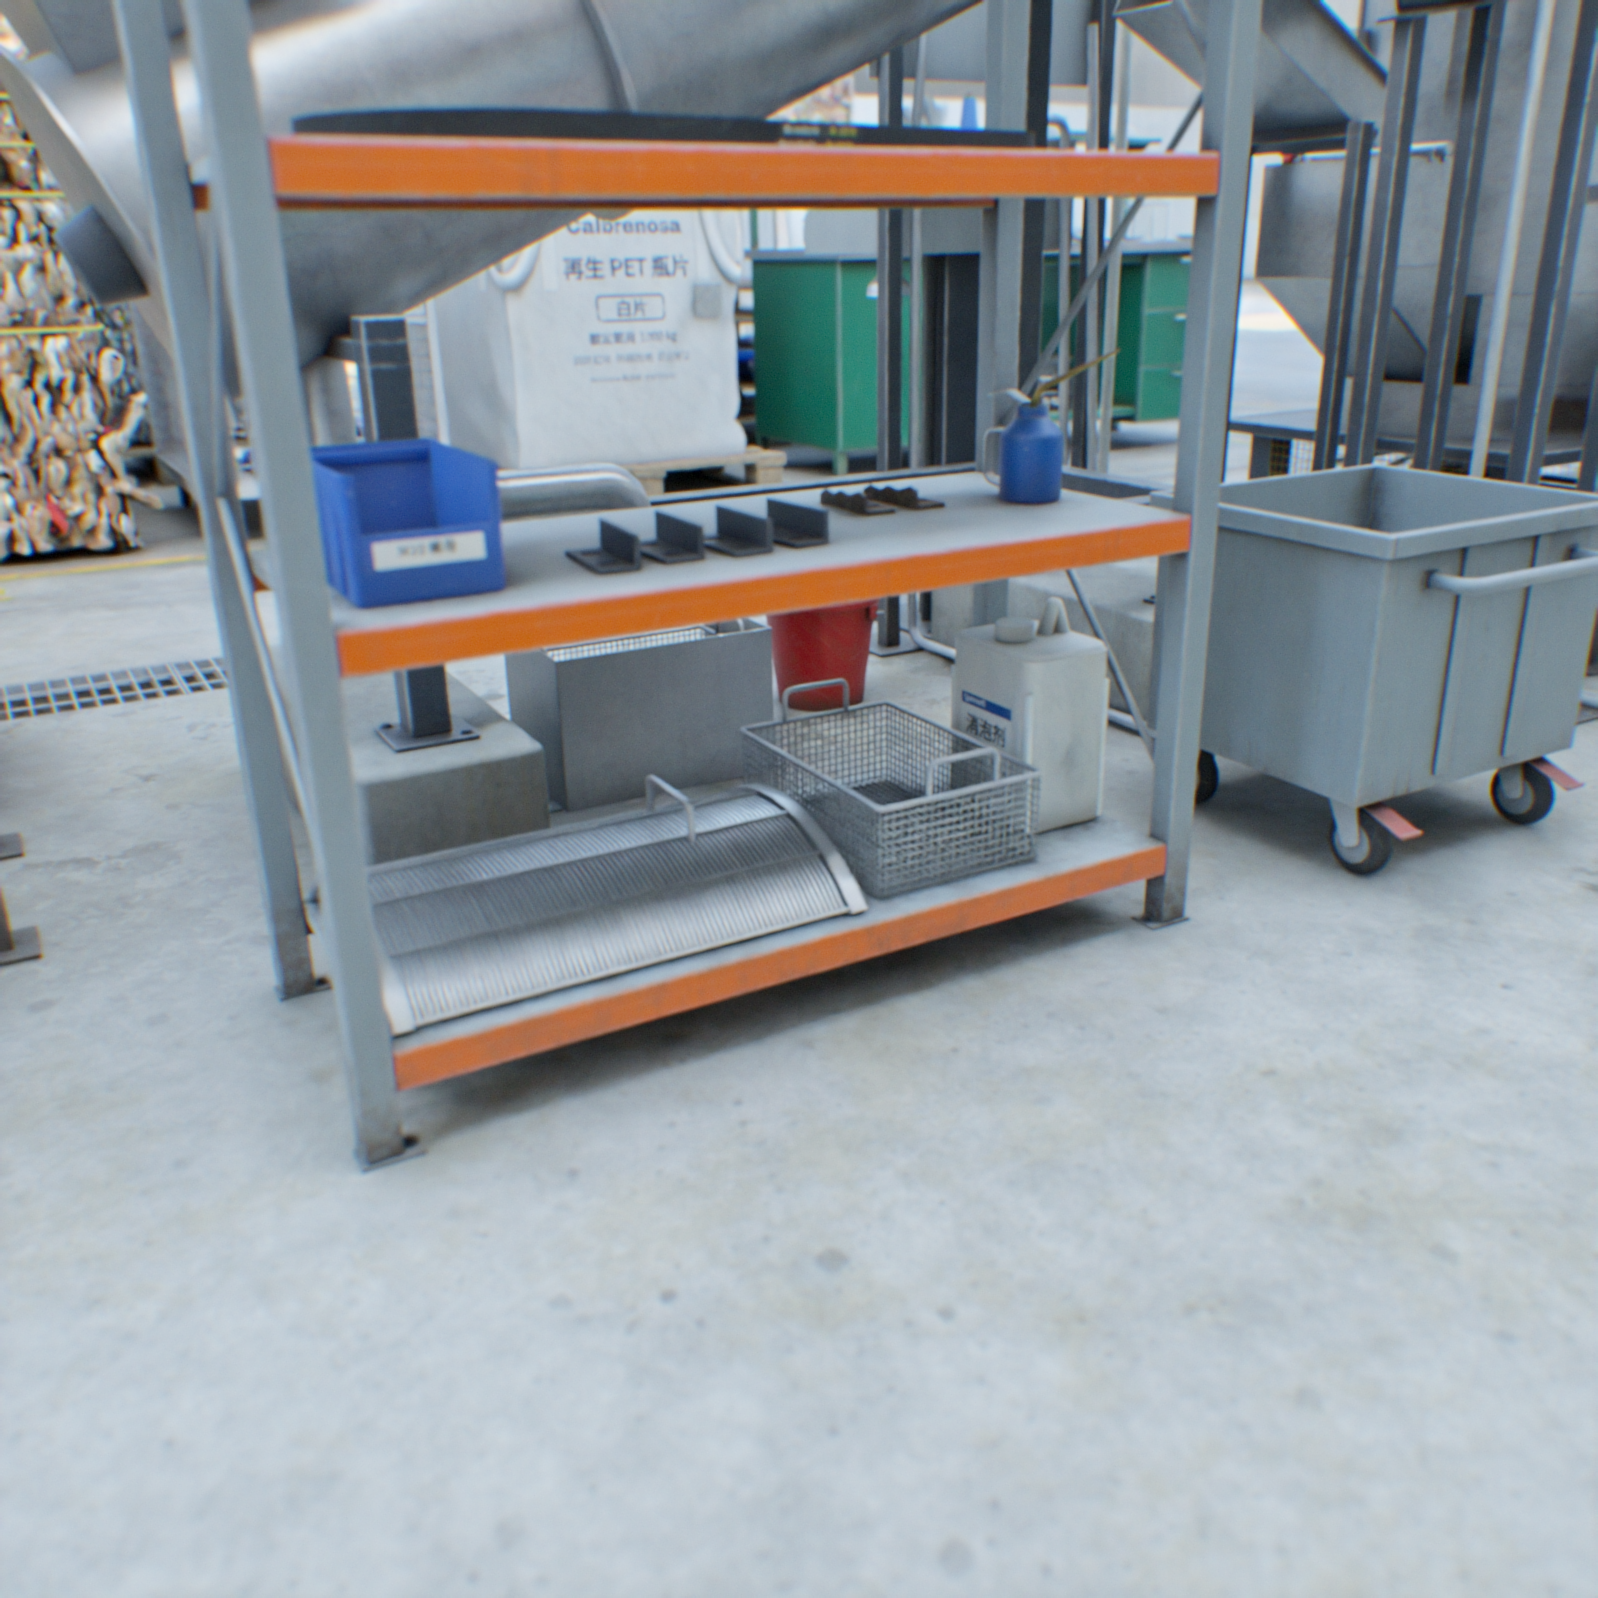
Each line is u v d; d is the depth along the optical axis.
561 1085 1.604
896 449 3.142
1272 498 2.340
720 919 1.715
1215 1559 1.017
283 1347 1.229
